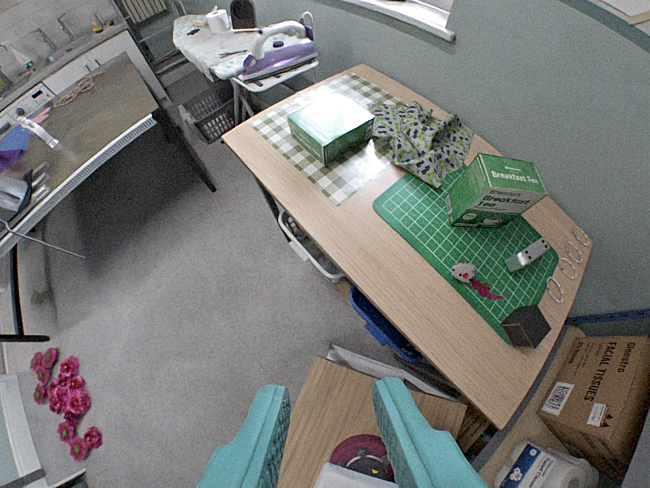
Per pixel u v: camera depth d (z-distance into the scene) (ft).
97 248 4.399
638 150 0.964
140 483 2.540
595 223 1.502
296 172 1.771
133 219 4.716
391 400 0.211
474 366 1.220
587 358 1.713
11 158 2.490
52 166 2.382
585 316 1.984
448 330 1.318
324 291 4.151
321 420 1.541
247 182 5.075
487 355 1.243
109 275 4.145
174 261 4.324
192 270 4.259
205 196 4.940
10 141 2.788
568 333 2.110
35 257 4.240
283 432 0.205
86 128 2.688
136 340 3.641
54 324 3.590
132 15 4.368
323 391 1.636
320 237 1.561
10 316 3.535
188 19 3.194
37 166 2.410
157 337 3.700
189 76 7.194
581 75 1.020
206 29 2.832
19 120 2.012
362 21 2.065
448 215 1.611
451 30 1.516
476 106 1.864
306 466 1.381
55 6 3.058
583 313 2.057
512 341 1.236
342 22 2.250
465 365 1.226
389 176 1.762
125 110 2.783
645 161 0.956
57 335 3.499
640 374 1.147
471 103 1.884
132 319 3.801
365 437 1.434
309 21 2.574
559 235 1.578
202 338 3.753
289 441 1.464
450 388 3.432
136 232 4.579
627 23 0.661
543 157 1.627
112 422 2.942
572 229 1.602
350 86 2.239
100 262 4.259
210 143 5.579
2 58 2.861
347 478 0.946
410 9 1.705
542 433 1.682
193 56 2.430
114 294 3.981
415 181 1.739
